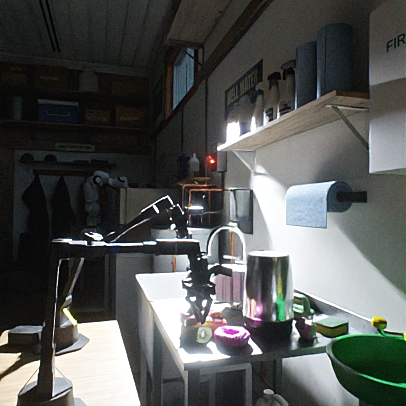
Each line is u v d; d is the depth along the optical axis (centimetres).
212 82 289.9
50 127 557.3
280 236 178.2
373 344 94.4
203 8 259.4
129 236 357.5
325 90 119.8
